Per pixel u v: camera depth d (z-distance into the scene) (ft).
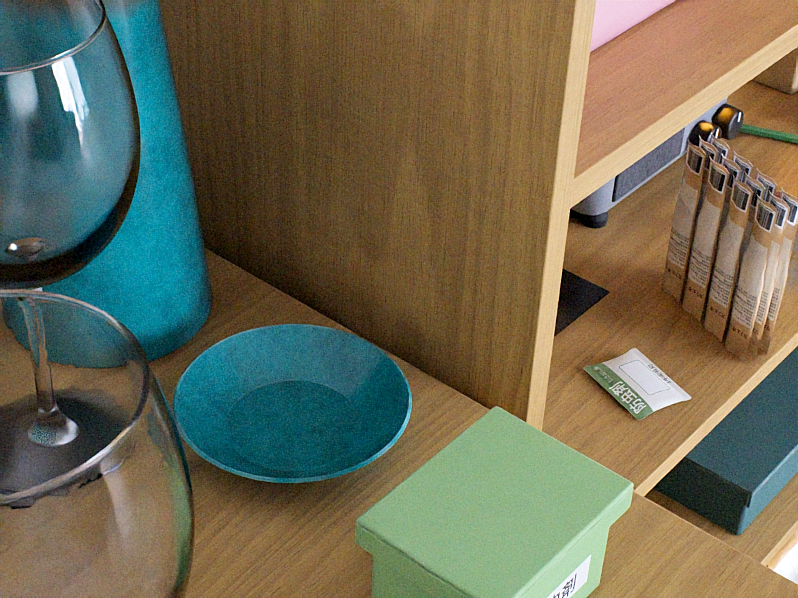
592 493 1.884
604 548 1.962
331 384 2.299
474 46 2.032
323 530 2.081
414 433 2.250
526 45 1.969
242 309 2.482
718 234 3.281
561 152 2.026
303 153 2.387
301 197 2.444
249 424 2.229
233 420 2.234
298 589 1.992
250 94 2.408
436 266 2.298
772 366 3.332
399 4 2.090
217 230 2.651
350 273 2.451
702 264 3.313
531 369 2.261
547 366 2.298
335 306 2.521
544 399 2.344
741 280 3.191
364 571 2.022
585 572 1.939
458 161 2.157
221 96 2.462
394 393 2.229
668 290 3.477
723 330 3.319
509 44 1.988
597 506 1.866
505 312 2.240
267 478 2.054
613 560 2.054
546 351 2.270
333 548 2.054
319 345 2.323
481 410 2.297
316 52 2.254
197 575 2.006
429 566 1.776
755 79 4.326
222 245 2.663
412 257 2.326
